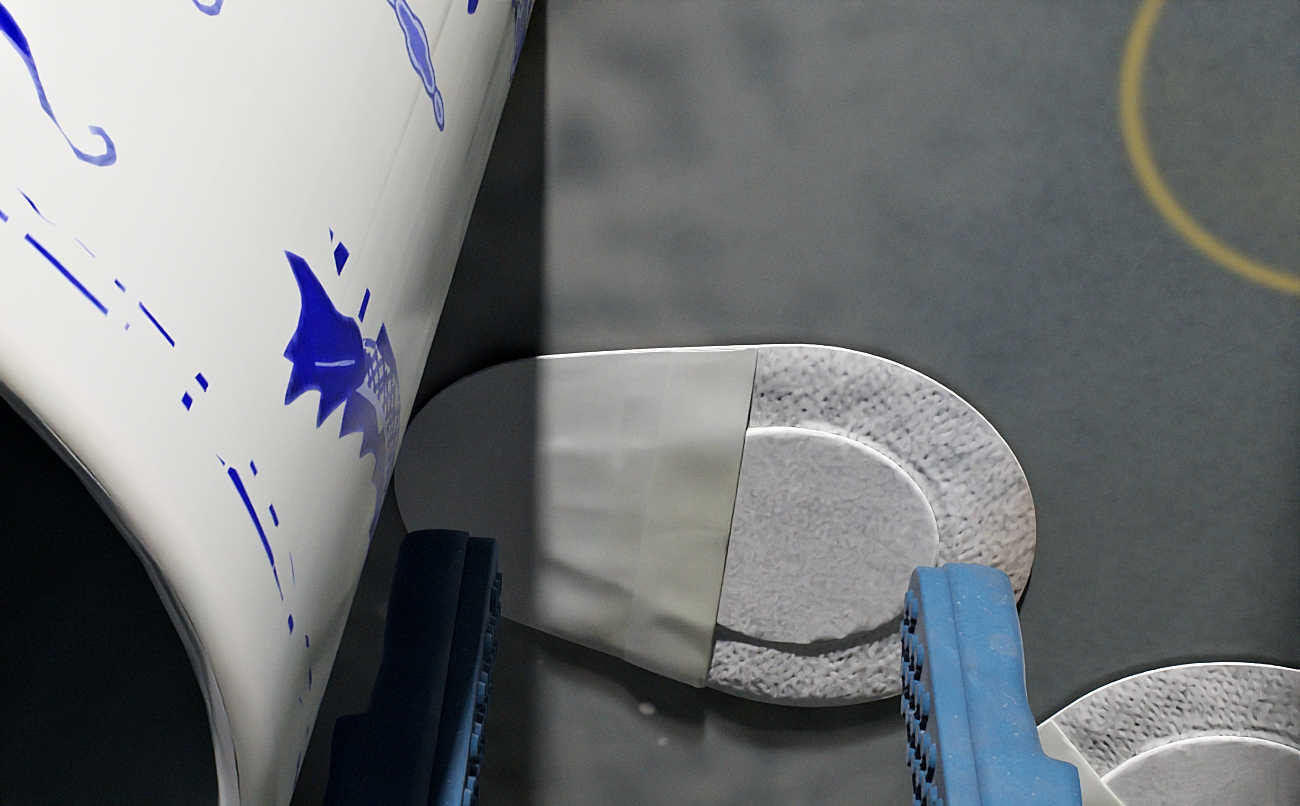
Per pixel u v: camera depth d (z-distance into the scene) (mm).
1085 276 263
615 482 287
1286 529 283
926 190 259
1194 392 272
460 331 279
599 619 303
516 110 258
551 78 255
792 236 265
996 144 254
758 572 294
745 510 288
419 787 234
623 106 257
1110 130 251
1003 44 246
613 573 297
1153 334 267
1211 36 243
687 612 299
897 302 269
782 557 292
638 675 311
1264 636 294
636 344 277
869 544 289
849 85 252
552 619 304
